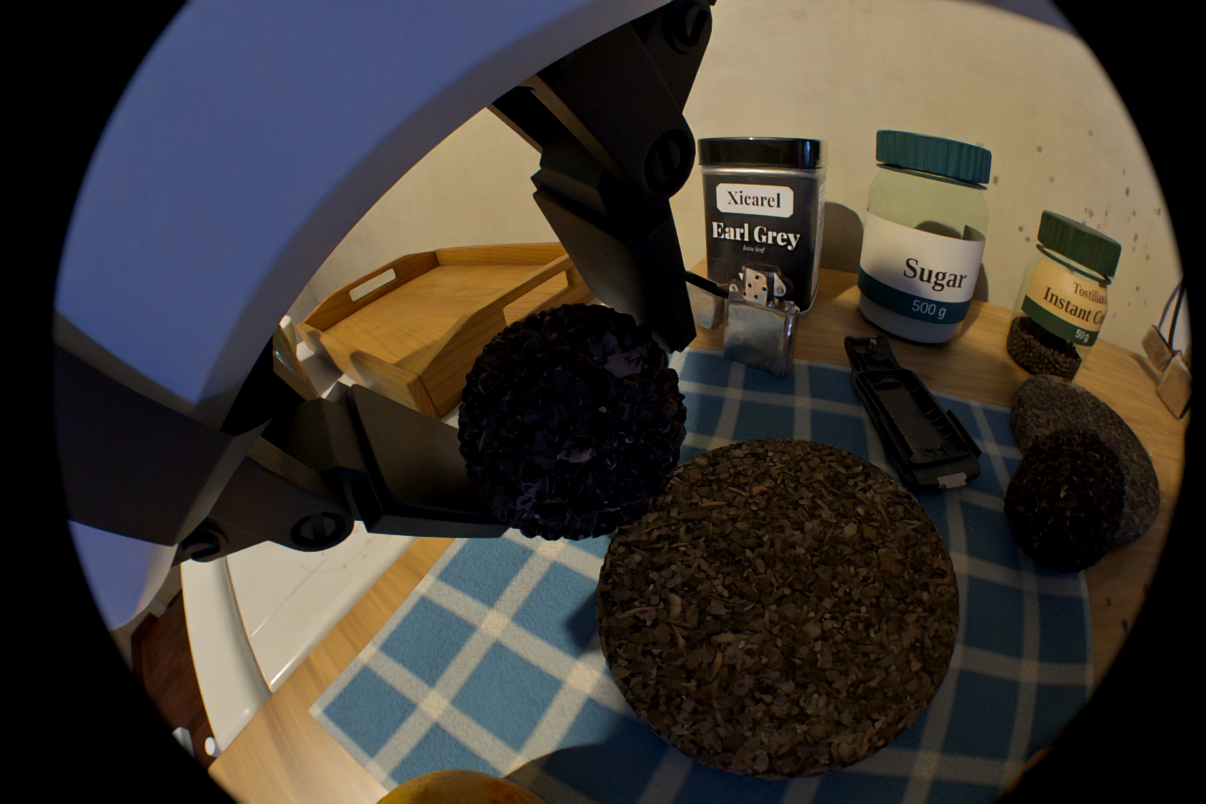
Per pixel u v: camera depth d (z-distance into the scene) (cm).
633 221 5.0
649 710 6.2
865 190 25.0
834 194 26.8
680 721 5.8
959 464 10.2
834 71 20.3
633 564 9.5
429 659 8.3
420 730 6.3
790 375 17.4
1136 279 9.9
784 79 22.9
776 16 19.5
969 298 15.4
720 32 22.7
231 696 6.3
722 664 6.9
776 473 11.4
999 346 16.6
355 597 12.0
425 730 6.3
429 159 49.0
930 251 14.6
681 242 37.8
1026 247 18.0
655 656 7.3
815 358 18.7
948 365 16.2
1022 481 6.9
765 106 25.3
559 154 5.0
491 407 5.5
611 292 7.9
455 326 22.1
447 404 22.1
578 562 11.2
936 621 6.0
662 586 8.9
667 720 5.9
